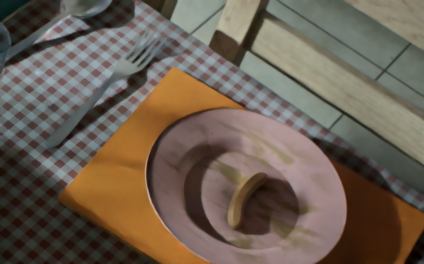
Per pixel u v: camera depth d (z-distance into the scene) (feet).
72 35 3.912
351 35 7.804
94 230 3.439
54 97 3.732
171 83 3.825
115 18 3.993
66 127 3.651
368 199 3.654
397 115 3.995
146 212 3.488
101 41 3.916
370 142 7.237
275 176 3.634
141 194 3.526
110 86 3.798
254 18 4.152
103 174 3.550
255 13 4.122
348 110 4.106
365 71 7.615
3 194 3.467
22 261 3.334
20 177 3.516
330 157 3.757
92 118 3.703
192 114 3.664
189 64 3.914
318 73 4.107
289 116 3.832
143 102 3.755
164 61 3.905
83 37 3.914
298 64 4.140
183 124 3.638
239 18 4.162
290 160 3.640
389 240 3.567
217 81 3.886
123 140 3.645
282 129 3.691
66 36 3.905
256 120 3.698
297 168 3.625
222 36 4.246
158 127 3.700
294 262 3.384
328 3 7.964
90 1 4.011
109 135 3.671
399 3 3.788
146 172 3.493
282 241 3.474
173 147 3.586
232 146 3.664
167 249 3.417
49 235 3.403
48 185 3.514
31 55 3.827
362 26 7.875
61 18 3.892
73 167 3.570
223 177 3.599
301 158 3.642
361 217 3.605
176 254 3.411
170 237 3.445
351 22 7.883
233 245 3.437
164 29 3.989
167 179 3.510
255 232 3.489
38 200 3.474
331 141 3.792
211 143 3.642
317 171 3.615
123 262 3.386
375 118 4.054
